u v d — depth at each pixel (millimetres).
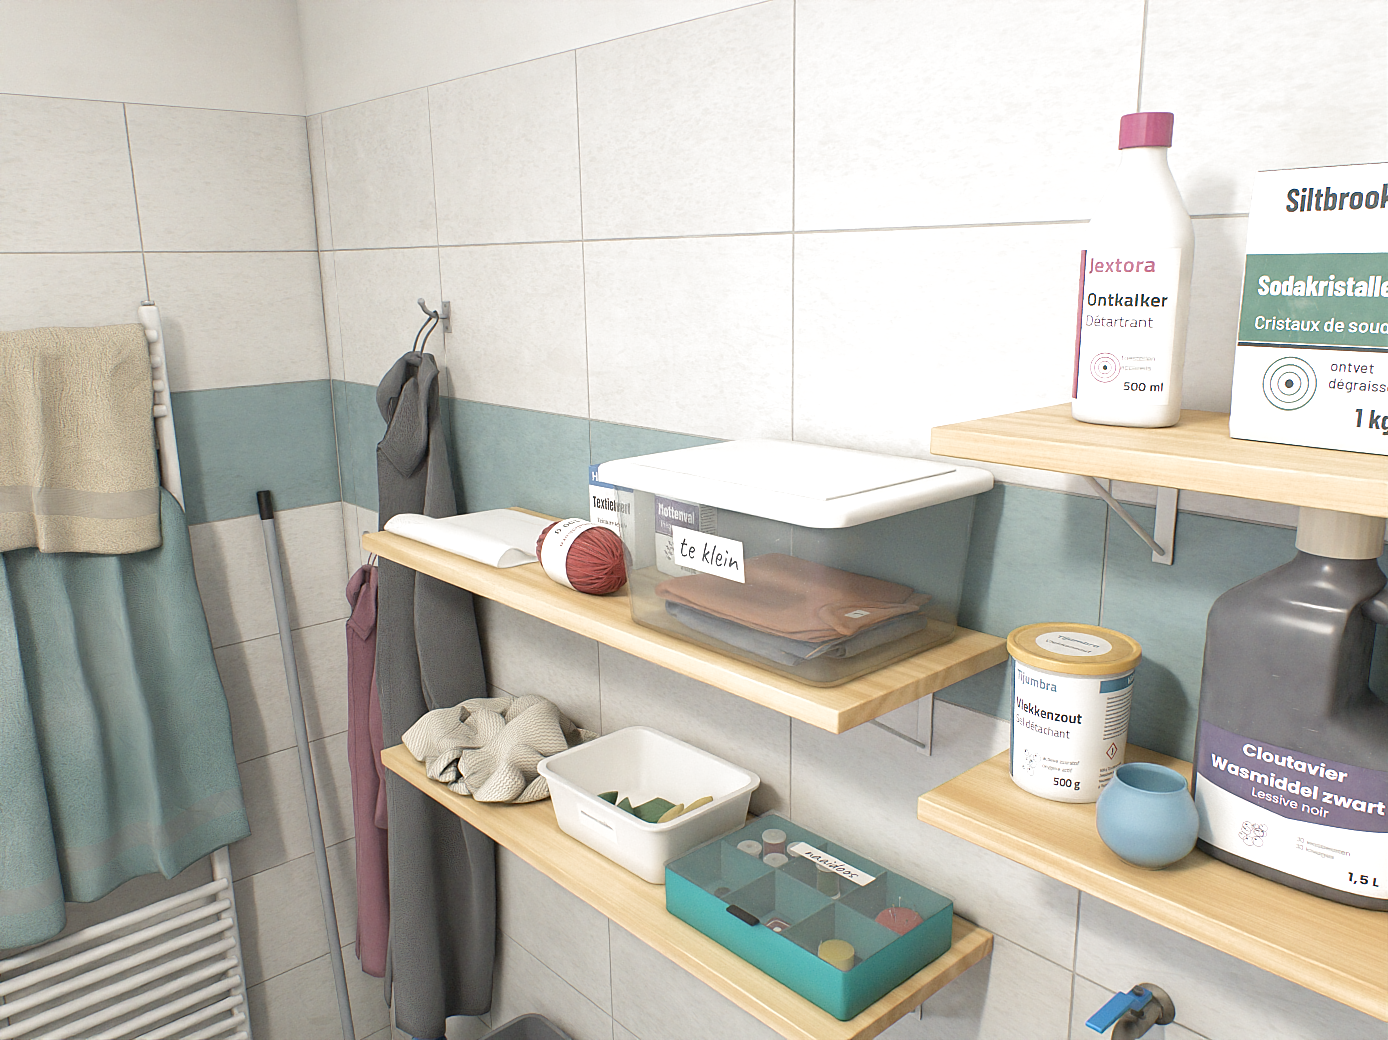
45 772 1889
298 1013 2408
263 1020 2354
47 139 1826
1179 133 920
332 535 2278
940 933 1161
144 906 2143
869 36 1131
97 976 2009
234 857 2250
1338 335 730
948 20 1061
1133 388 845
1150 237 817
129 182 1919
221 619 2152
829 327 1236
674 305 1421
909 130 1115
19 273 1831
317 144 2089
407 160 1854
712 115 1314
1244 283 772
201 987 2249
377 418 2098
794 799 1412
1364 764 753
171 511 1931
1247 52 871
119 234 1921
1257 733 797
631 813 1421
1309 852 786
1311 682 765
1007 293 1064
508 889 2029
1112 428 853
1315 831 780
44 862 1857
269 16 2030
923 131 1103
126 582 1906
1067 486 1052
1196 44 898
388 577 1850
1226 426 855
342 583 2311
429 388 1809
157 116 1931
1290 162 862
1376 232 703
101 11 1849
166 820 1987
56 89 1825
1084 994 1135
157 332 1911
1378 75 809
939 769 1227
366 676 2157
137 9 1885
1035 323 1048
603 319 1535
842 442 1250
